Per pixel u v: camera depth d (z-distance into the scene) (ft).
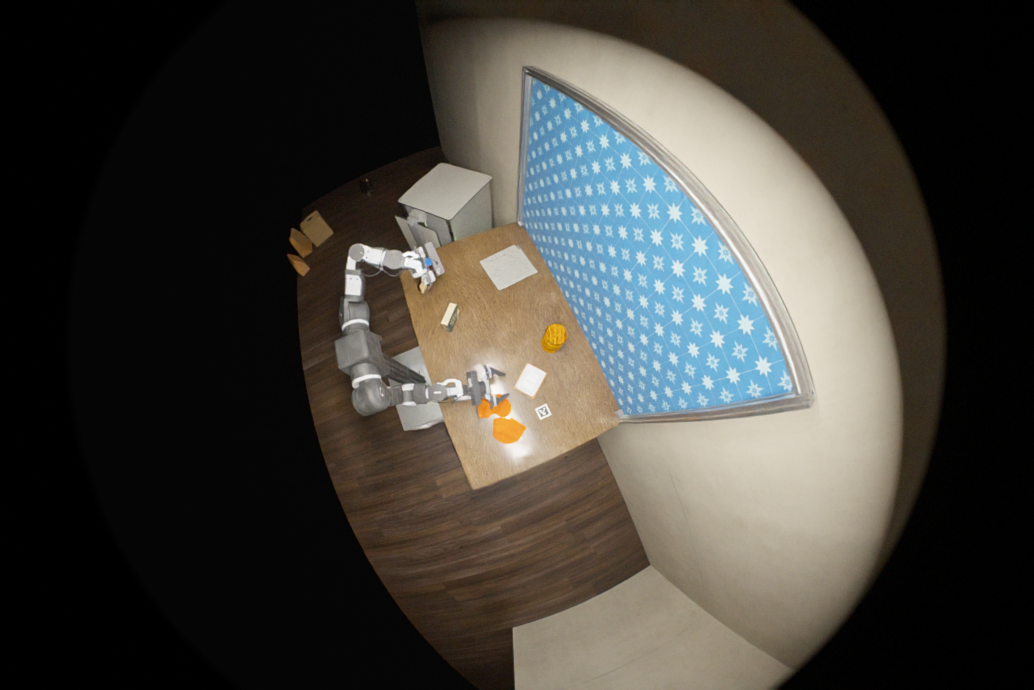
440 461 5.656
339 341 2.305
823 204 0.438
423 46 4.282
